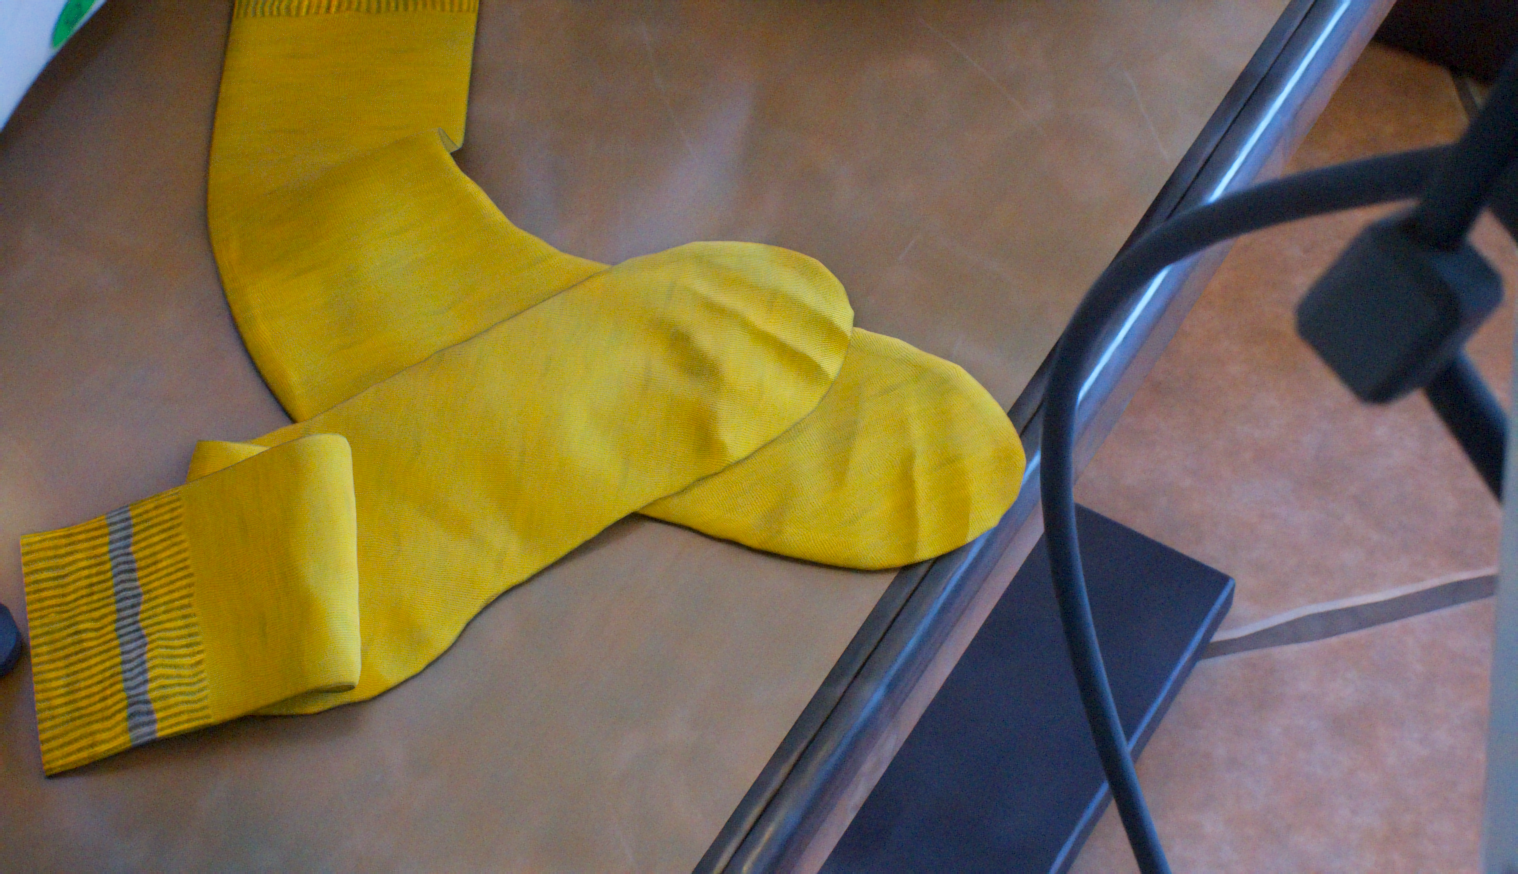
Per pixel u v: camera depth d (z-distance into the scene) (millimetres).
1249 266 1683
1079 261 796
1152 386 1644
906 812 1481
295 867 713
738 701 731
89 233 817
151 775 728
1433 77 1749
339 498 750
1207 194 808
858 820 1479
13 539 766
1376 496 1600
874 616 742
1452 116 1733
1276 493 1604
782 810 716
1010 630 1532
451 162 801
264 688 727
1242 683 1544
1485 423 235
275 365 788
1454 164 222
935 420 769
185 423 782
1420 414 1626
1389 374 225
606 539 757
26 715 738
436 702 735
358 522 761
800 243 804
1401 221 224
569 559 755
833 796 727
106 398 788
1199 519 1597
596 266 800
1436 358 226
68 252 814
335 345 790
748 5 849
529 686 736
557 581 752
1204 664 1551
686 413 771
